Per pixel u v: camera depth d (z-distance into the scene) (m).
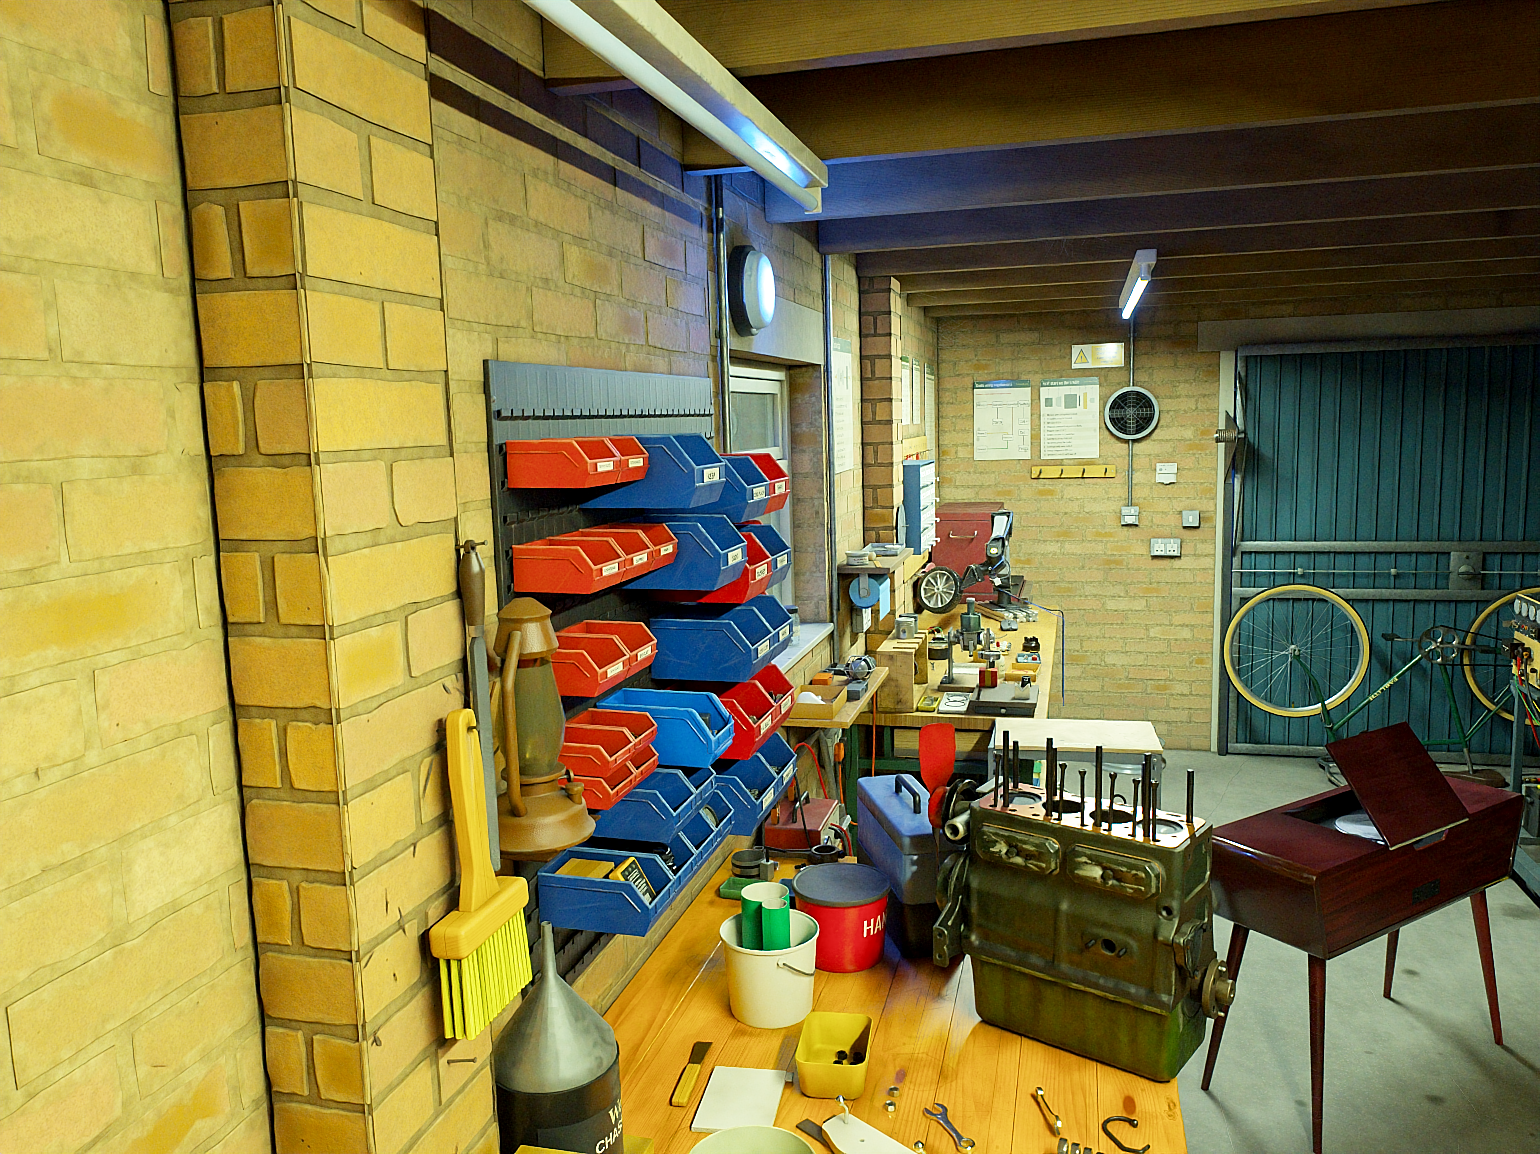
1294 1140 2.870
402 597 1.107
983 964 1.760
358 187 1.037
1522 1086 3.067
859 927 1.952
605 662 1.618
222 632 1.038
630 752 1.628
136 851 0.937
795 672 3.124
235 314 0.982
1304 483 5.803
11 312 0.823
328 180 0.996
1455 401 5.579
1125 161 2.559
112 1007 0.913
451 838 1.198
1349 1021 3.413
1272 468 5.831
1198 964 1.642
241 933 1.055
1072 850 1.637
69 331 0.871
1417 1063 3.187
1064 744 3.164
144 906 0.945
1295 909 2.767
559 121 1.686
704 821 1.842
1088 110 2.010
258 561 1.013
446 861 1.188
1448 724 5.775
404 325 1.109
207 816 1.013
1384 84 1.889
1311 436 5.765
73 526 0.875
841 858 2.460
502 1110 1.318
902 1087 1.629
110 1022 0.911
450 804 1.197
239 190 0.968
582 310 1.767
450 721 1.149
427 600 1.158
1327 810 3.224
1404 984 3.620
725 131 1.589
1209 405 5.881
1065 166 2.592
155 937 0.955
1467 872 3.077
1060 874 1.671
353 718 1.036
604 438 1.573
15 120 0.827
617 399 1.880
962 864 1.758
